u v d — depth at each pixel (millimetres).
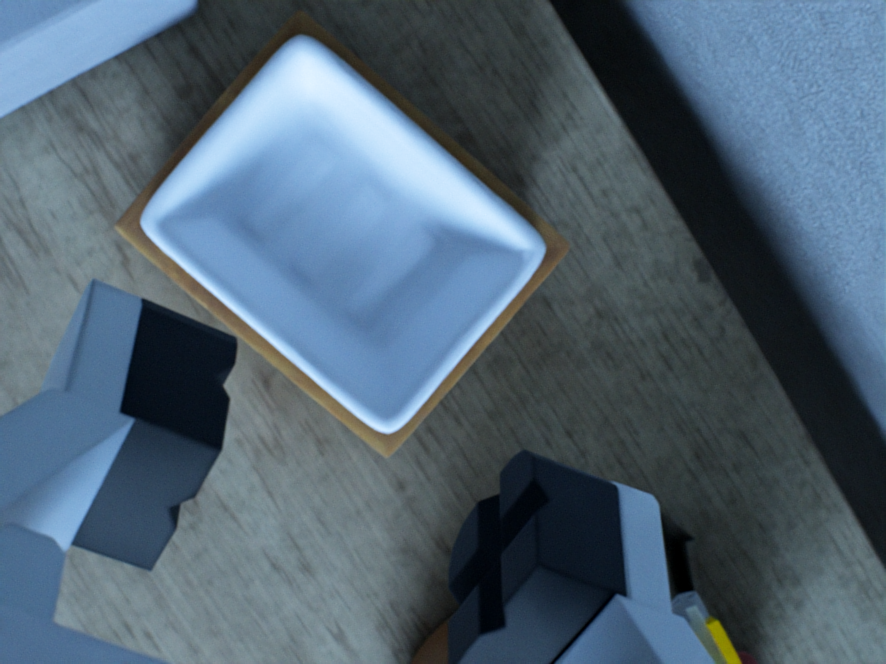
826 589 646
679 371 633
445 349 575
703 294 632
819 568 645
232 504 621
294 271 593
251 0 607
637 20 646
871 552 647
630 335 630
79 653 110
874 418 664
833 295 616
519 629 158
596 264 627
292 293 591
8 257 606
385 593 630
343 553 627
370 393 578
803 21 469
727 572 642
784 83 520
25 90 563
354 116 576
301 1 608
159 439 143
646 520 164
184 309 614
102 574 619
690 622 561
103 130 605
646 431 634
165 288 612
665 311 631
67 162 605
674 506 637
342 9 610
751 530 641
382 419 574
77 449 134
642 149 783
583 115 622
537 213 623
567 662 159
